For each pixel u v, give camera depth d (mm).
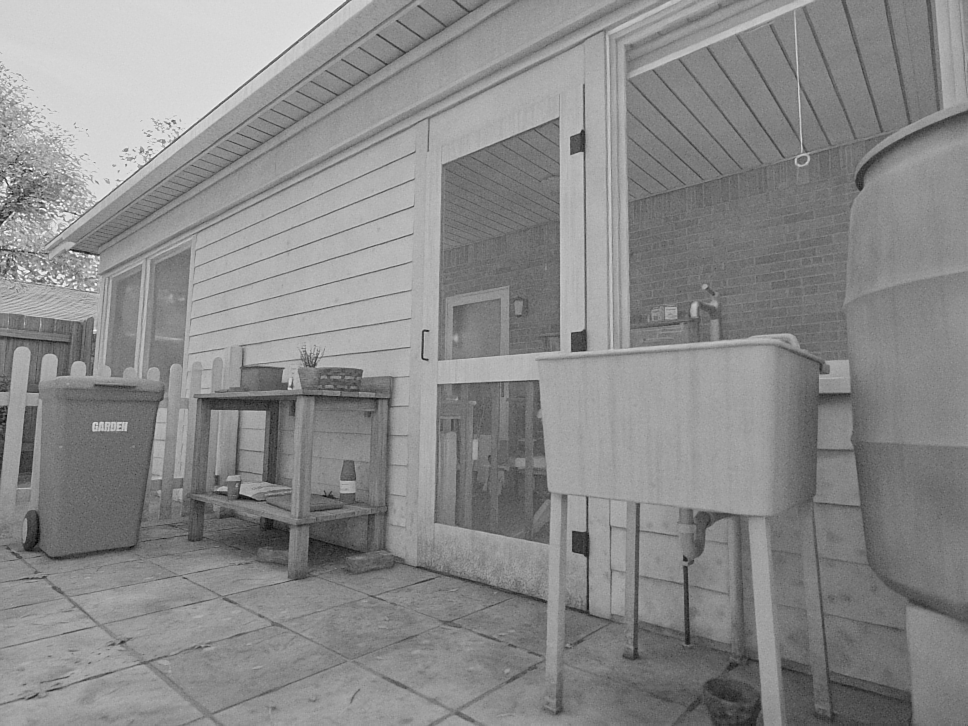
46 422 2803
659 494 1186
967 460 877
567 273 2191
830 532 1551
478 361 2460
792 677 1529
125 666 1549
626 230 2120
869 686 1469
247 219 4104
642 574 1891
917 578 950
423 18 2664
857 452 1117
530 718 1305
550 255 5600
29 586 2249
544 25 2339
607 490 1267
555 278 5534
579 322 2135
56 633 1774
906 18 2736
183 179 4528
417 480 2659
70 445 2668
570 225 2202
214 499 2913
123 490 2831
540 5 2364
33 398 3074
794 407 1189
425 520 2588
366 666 1568
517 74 2481
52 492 2643
